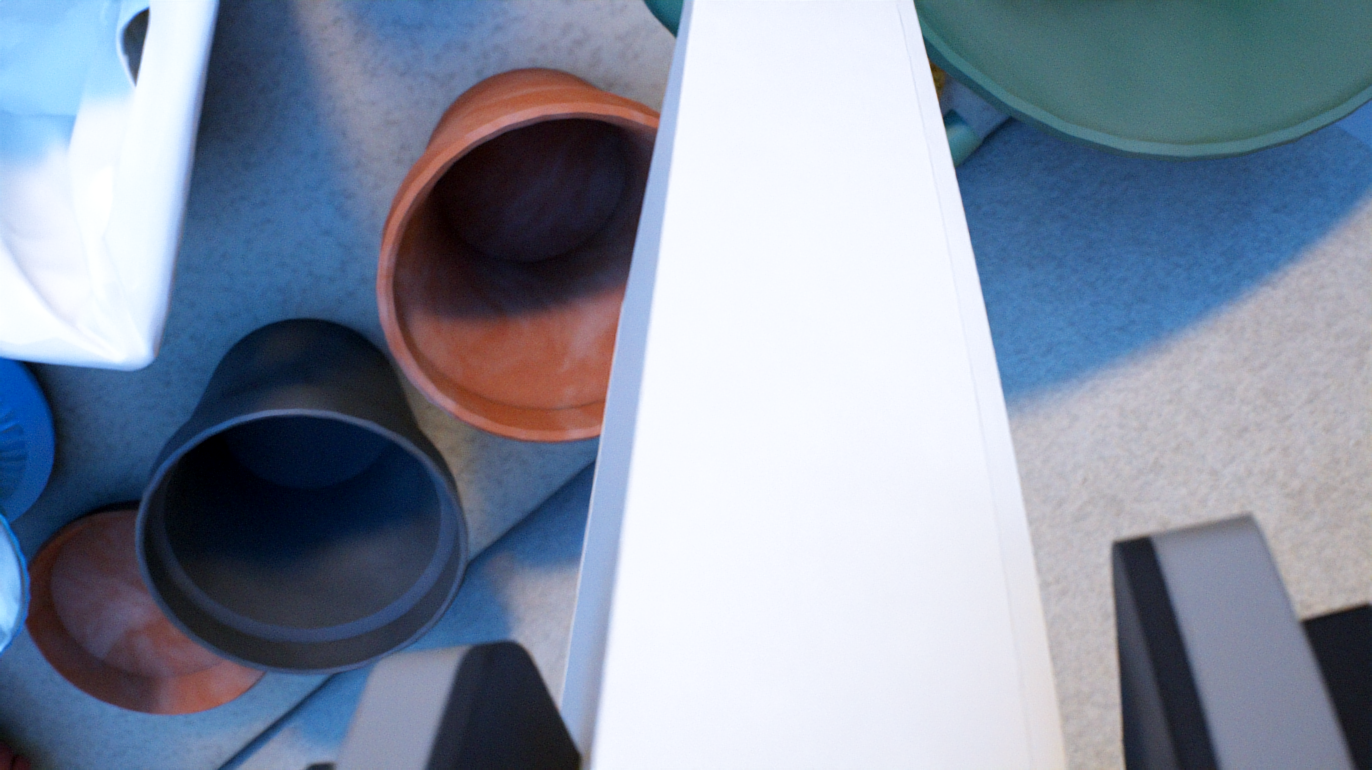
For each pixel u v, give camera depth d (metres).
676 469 0.067
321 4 0.428
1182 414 0.387
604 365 0.449
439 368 0.422
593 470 0.585
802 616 0.061
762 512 0.066
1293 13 0.338
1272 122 0.317
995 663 0.061
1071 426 0.416
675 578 0.061
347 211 0.473
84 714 0.573
